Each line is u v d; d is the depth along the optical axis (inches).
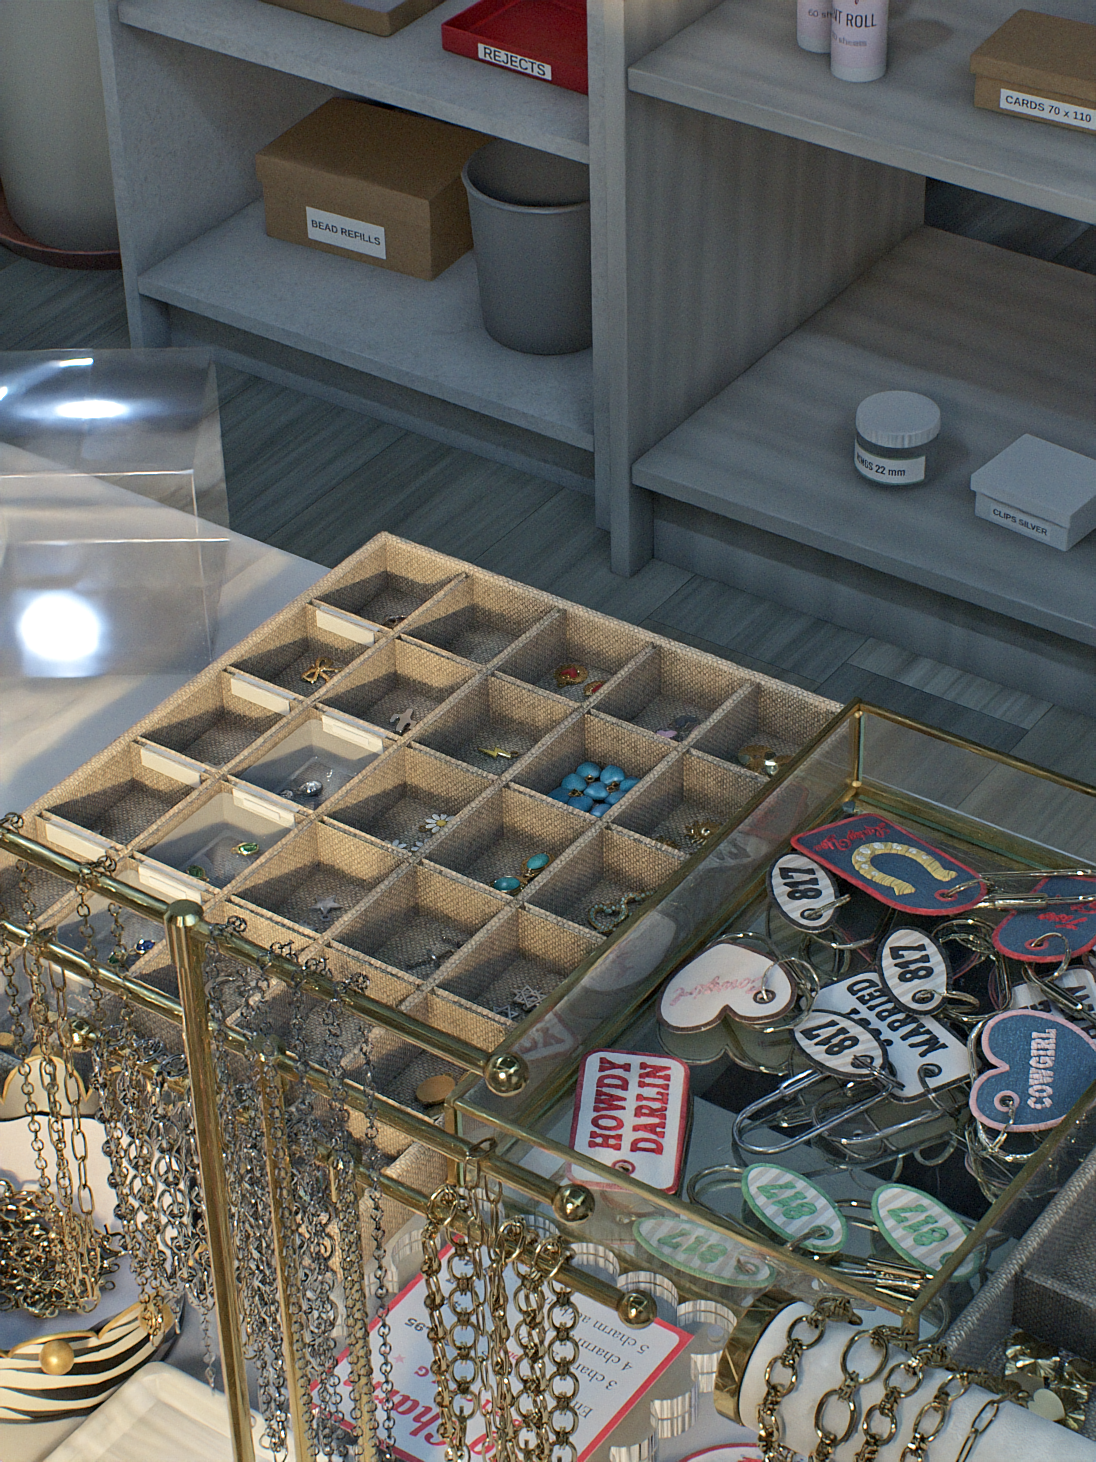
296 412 131.96
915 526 116.35
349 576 58.69
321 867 53.71
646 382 118.82
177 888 52.12
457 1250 38.97
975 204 143.76
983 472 115.96
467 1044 32.85
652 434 120.42
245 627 59.33
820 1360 38.60
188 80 131.39
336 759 55.81
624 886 53.29
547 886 52.00
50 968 38.69
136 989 37.48
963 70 110.11
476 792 54.20
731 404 122.78
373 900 51.70
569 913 52.81
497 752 55.97
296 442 130.26
